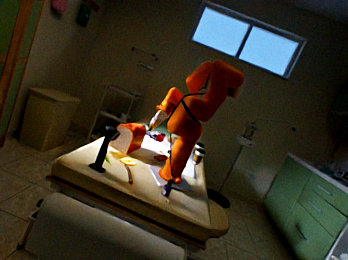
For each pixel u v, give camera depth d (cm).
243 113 278.3
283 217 234.0
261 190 289.0
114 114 274.1
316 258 174.5
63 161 81.6
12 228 122.6
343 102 247.1
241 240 201.8
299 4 248.8
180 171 99.8
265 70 266.6
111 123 299.2
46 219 67.8
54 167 80.1
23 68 178.0
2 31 133.9
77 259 68.4
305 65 262.7
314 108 268.1
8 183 154.2
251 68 269.9
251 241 207.0
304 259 185.3
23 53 161.3
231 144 285.2
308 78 264.3
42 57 211.0
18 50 144.4
